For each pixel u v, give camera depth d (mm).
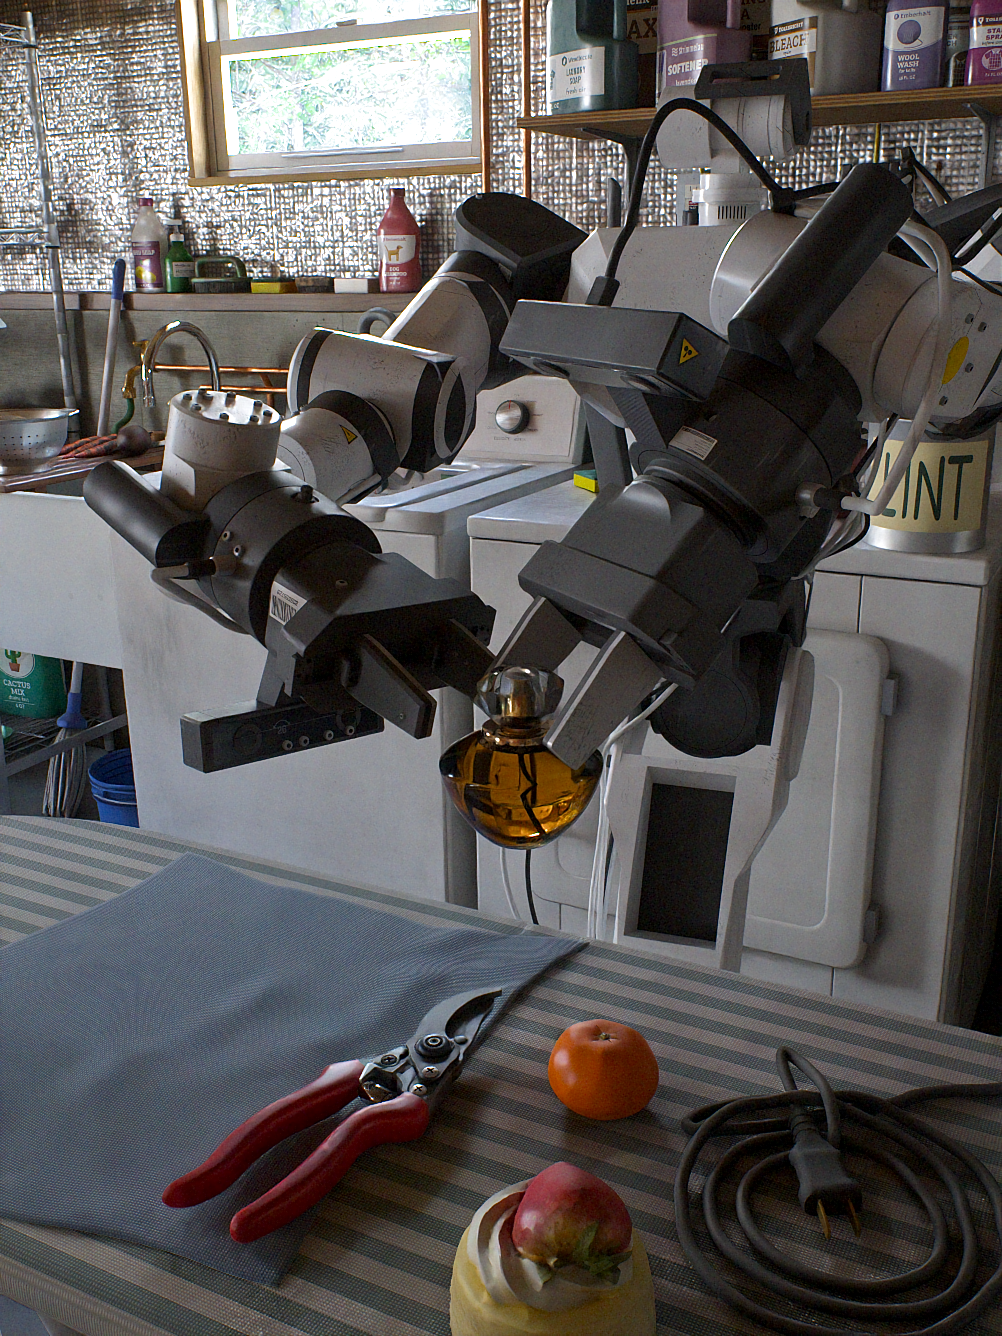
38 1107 632
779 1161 579
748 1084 643
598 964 755
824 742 1709
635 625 548
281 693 736
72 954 771
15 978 747
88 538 2433
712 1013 704
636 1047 615
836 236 564
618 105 2259
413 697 604
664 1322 500
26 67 2977
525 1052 672
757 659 1207
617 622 564
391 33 2758
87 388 3216
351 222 2869
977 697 1642
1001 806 2144
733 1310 505
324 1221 555
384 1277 524
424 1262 532
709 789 1203
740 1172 581
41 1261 536
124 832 939
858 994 1822
